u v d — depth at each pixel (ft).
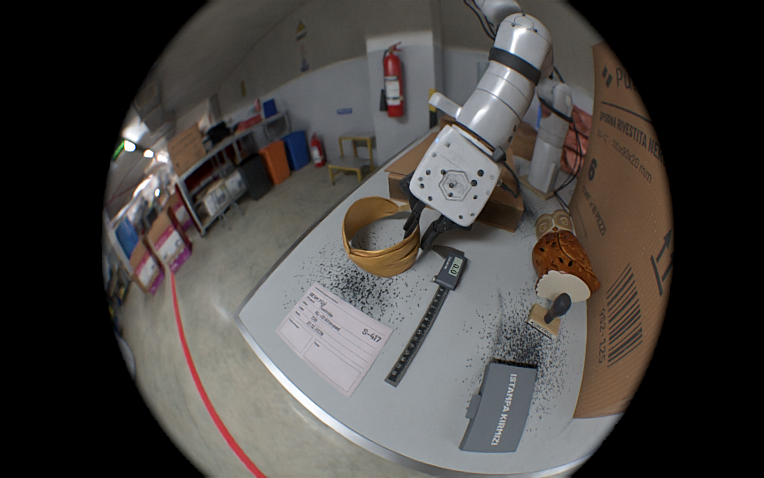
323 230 1.261
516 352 0.606
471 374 0.592
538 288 0.732
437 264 0.997
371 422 0.498
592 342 0.425
